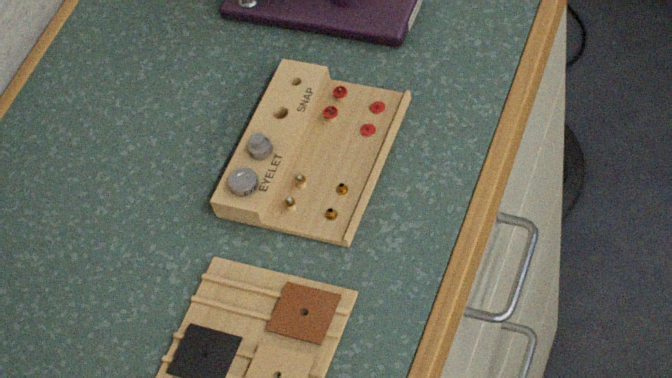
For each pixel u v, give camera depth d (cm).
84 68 99.8
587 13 218.0
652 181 192.9
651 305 179.0
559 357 176.0
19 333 84.2
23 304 85.7
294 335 79.9
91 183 91.8
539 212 125.0
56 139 95.2
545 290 144.8
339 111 91.8
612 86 206.5
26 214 90.9
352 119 91.2
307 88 91.8
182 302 83.9
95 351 82.3
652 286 181.0
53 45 102.1
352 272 83.4
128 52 100.1
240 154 88.7
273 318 81.0
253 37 99.0
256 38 98.9
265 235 86.4
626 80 206.9
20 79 100.2
